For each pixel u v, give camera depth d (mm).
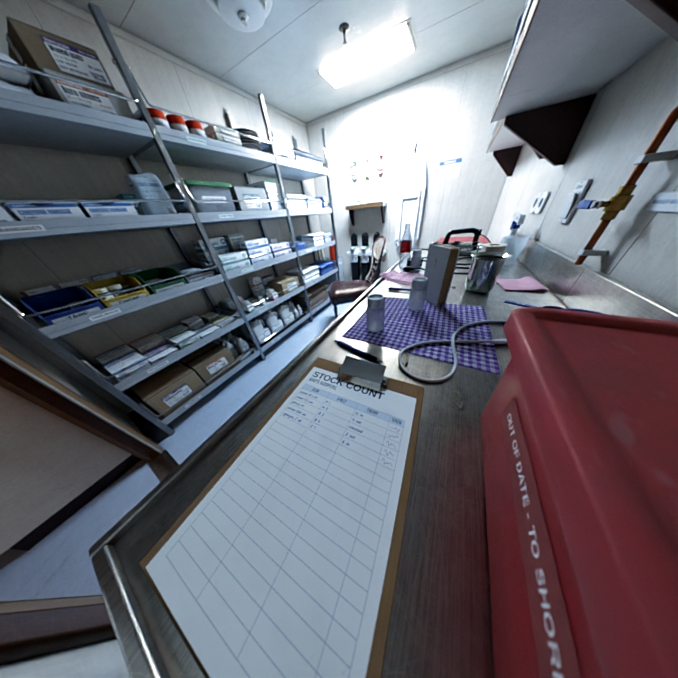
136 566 169
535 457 123
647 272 331
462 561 155
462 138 1657
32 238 766
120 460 1030
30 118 652
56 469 837
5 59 596
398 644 127
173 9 908
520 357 142
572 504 72
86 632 191
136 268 1172
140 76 1059
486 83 1437
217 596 149
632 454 78
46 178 884
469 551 159
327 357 401
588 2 304
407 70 1490
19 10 747
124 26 955
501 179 1683
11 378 663
